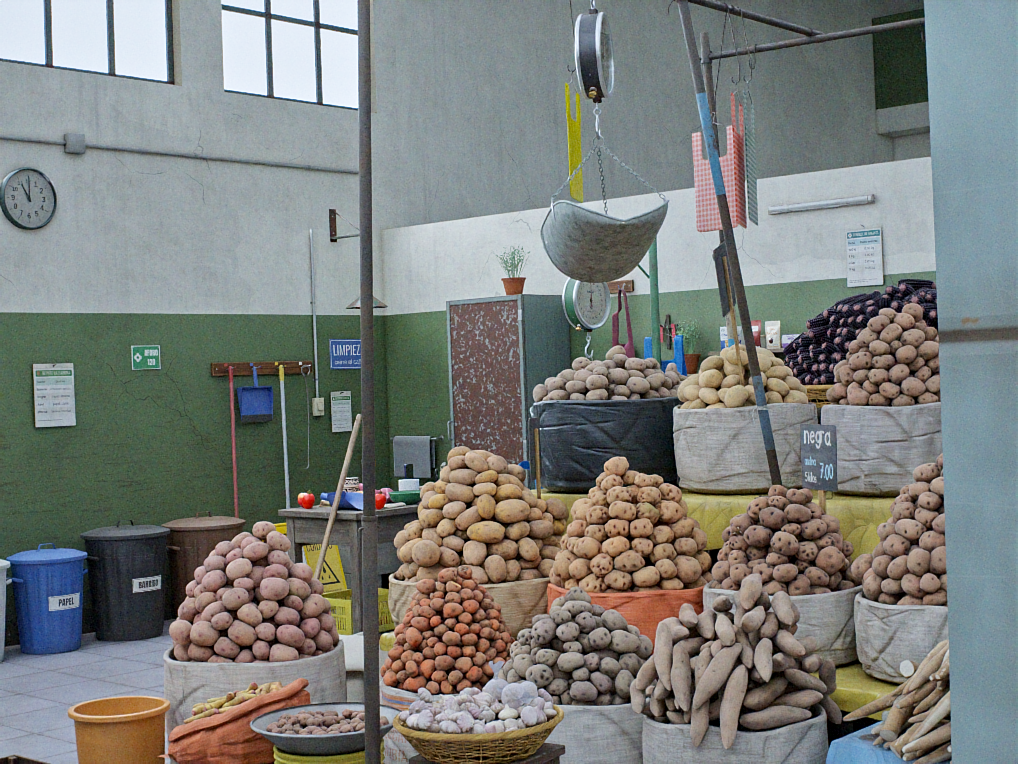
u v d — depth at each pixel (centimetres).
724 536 453.6
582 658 414.8
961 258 31.4
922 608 394.9
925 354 478.6
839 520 470.7
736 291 486.4
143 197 895.7
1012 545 30.8
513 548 498.5
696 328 868.5
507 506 501.4
